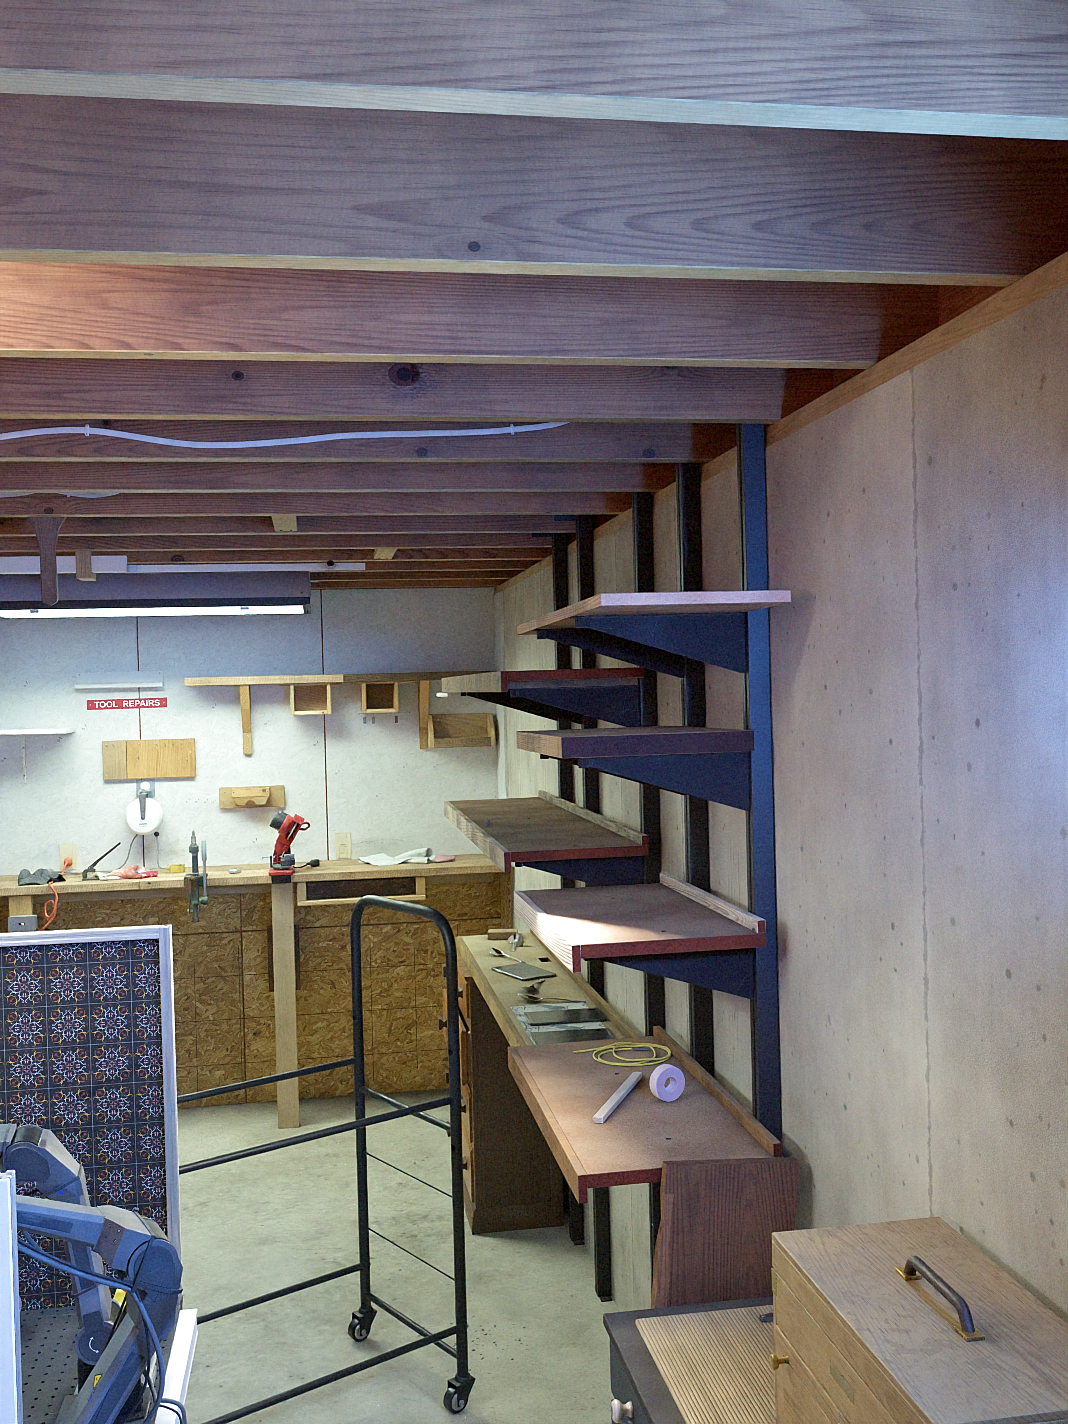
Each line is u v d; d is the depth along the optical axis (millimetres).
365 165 1417
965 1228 1731
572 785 4326
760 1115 2410
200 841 5830
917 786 1836
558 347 1864
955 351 1695
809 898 2254
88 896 5717
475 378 2254
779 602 2171
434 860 5777
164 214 1383
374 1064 5958
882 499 1923
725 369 2324
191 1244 4375
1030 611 1534
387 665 5958
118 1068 2354
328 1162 5109
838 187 1502
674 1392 1914
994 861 1632
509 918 5801
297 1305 3919
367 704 5930
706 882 2822
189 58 992
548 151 1448
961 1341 1415
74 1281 1871
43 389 2141
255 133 1398
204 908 5835
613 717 3219
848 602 2056
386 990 5965
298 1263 4208
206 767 5833
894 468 1881
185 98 1025
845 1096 2120
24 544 4076
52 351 1759
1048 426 1486
